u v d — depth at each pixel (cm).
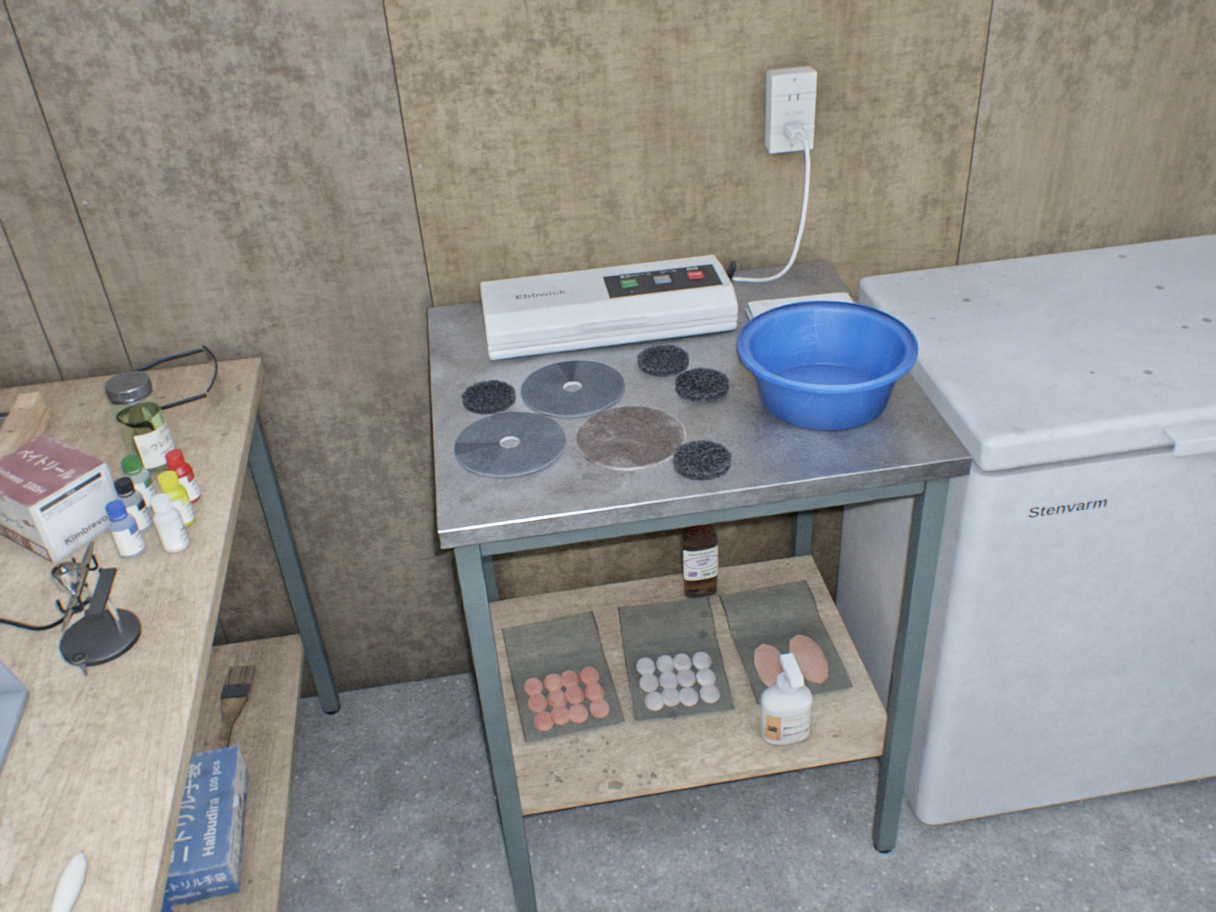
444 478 144.3
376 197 172.5
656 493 139.4
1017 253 196.7
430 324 178.9
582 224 180.5
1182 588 167.7
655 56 167.2
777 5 165.9
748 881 189.7
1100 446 148.5
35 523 138.1
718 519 145.2
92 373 181.3
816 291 181.4
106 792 111.9
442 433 152.9
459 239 178.5
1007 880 187.4
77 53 154.3
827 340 160.6
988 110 180.7
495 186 174.5
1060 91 180.8
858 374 159.2
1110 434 147.6
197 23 154.6
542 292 170.6
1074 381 155.5
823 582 214.5
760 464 143.3
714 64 169.3
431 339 174.8
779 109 171.1
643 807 203.1
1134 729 185.6
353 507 204.4
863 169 183.0
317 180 169.5
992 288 179.2
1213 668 179.8
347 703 227.5
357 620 219.7
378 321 184.3
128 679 124.6
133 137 161.7
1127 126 186.3
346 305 181.8
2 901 102.3
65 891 101.3
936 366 160.7
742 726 186.5
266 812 182.0
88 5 151.1
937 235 192.1
